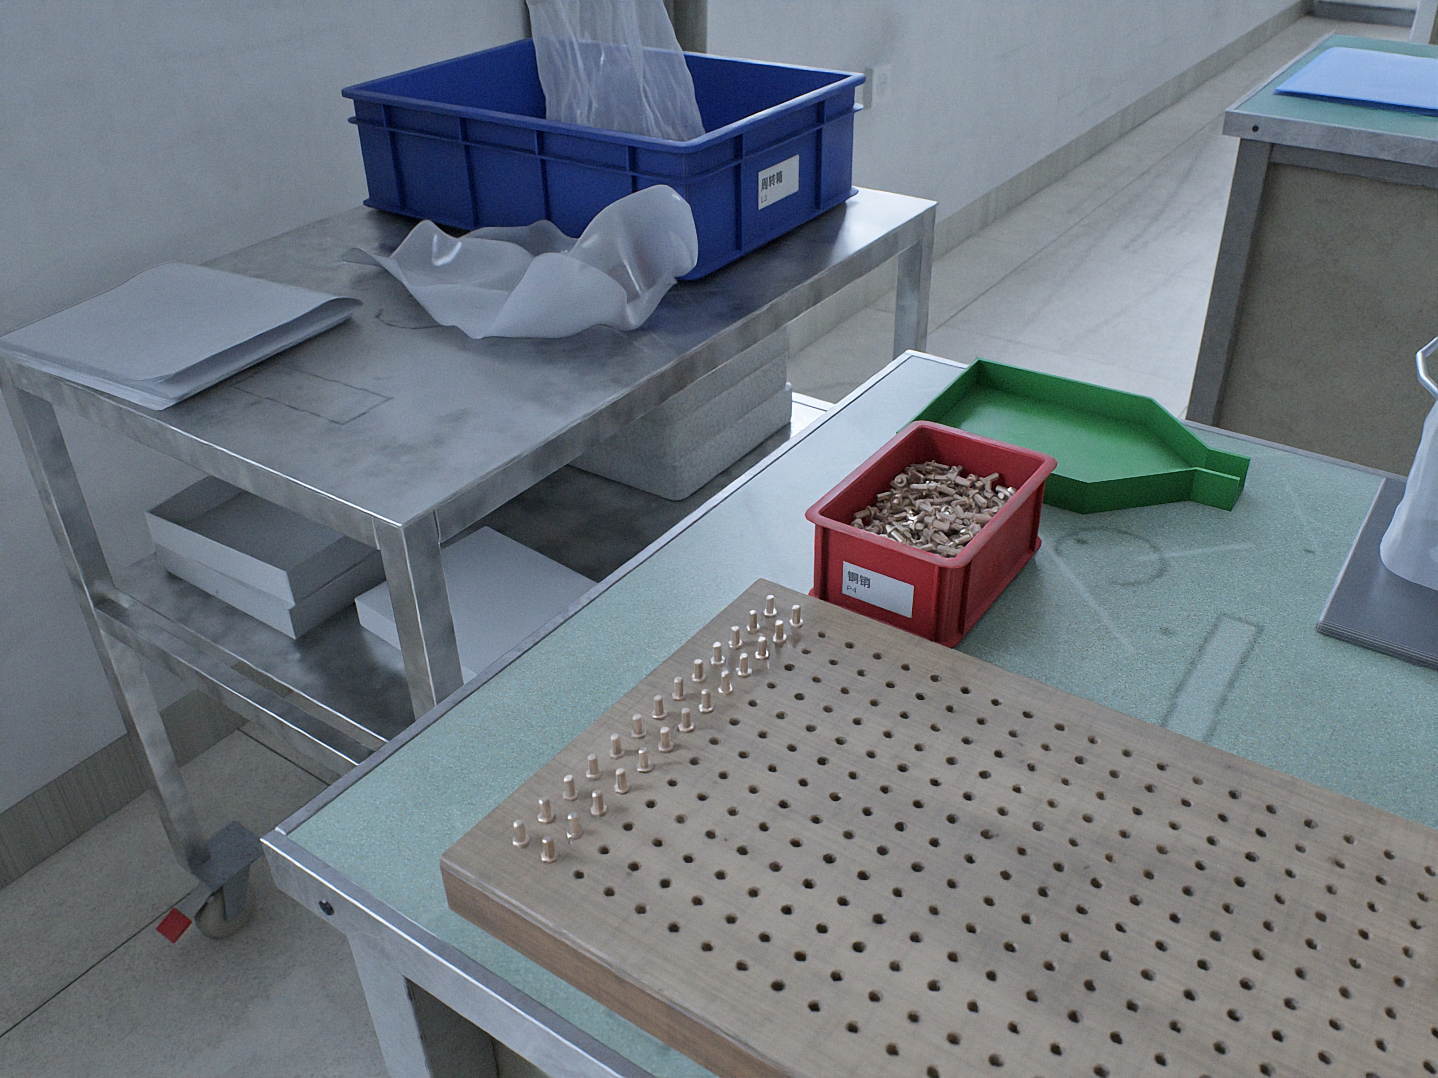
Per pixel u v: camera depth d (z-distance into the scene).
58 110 1.255
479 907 0.475
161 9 1.313
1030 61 3.309
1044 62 3.392
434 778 0.557
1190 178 3.737
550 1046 0.449
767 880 0.462
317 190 1.555
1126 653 0.620
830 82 1.228
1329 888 0.452
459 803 0.543
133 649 1.135
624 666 0.622
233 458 0.850
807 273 1.099
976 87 3.076
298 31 1.461
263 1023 1.309
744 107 1.300
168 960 1.381
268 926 1.420
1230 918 0.440
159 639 1.104
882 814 0.489
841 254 1.138
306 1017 1.315
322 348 0.989
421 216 1.236
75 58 1.253
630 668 0.620
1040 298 2.952
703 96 1.323
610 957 0.434
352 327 1.024
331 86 1.524
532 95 1.431
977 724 0.532
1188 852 0.468
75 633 1.458
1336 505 0.732
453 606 1.079
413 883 0.505
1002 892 0.454
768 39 2.270
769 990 0.421
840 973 0.427
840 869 0.466
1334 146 1.460
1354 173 1.478
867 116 2.663
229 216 1.462
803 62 2.391
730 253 1.117
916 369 0.904
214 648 1.639
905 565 0.605
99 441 1.410
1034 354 2.685
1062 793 0.496
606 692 0.605
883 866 0.467
